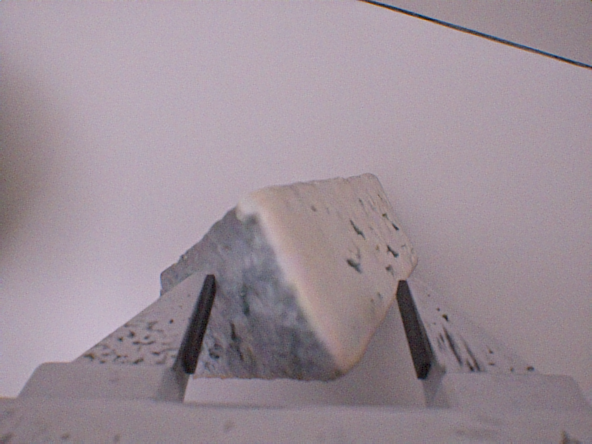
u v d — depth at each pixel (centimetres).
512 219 18.0
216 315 11.2
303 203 9.2
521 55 18.7
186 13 18.1
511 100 18.5
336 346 7.8
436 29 18.6
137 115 17.6
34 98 17.4
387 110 18.1
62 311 16.7
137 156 17.4
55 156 17.2
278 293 8.1
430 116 18.2
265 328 9.2
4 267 16.7
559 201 18.1
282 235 8.0
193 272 11.6
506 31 18.0
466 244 17.8
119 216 17.2
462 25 18.4
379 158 17.9
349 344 8.0
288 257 7.9
